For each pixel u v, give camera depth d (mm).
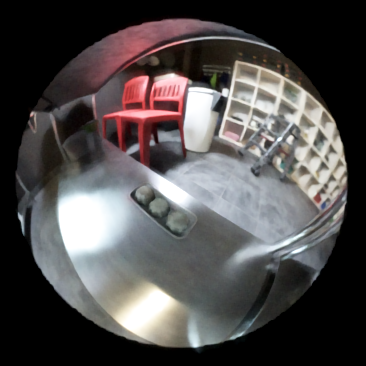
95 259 169
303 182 933
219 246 263
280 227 490
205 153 1101
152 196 341
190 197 393
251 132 1489
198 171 844
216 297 139
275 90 648
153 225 296
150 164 844
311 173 719
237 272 194
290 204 672
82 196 312
